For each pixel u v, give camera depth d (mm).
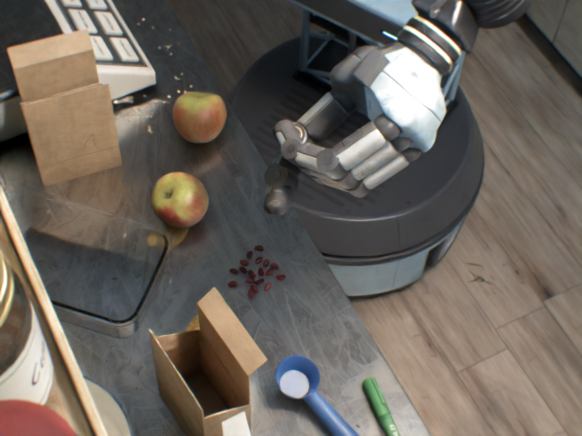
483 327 2282
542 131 2603
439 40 938
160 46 1534
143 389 1225
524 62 2735
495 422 2157
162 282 1308
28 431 427
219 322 1078
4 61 1361
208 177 1403
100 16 1480
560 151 2569
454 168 2149
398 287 2256
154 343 1090
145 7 1581
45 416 430
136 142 1433
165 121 1456
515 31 2798
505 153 2560
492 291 2335
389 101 916
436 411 2166
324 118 981
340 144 932
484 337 2268
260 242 1347
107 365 1241
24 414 431
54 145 1324
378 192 2106
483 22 973
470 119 2226
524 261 2383
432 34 937
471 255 2388
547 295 2334
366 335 1275
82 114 1296
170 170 1408
